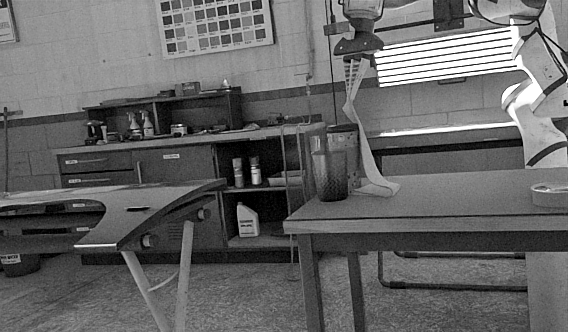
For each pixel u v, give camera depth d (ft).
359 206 3.193
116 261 11.826
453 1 10.147
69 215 4.985
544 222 2.581
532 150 4.749
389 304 7.870
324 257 10.578
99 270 11.559
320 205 3.356
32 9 13.374
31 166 14.217
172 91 12.025
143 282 4.023
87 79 13.197
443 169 10.730
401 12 10.508
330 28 3.506
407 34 10.539
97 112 12.845
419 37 9.674
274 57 11.517
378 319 7.383
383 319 7.368
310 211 3.197
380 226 2.848
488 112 10.285
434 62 9.933
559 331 4.841
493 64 9.755
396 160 11.008
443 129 7.812
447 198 3.169
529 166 4.810
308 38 11.051
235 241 10.619
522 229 2.618
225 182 4.719
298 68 11.379
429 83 10.549
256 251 10.646
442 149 7.983
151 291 4.102
